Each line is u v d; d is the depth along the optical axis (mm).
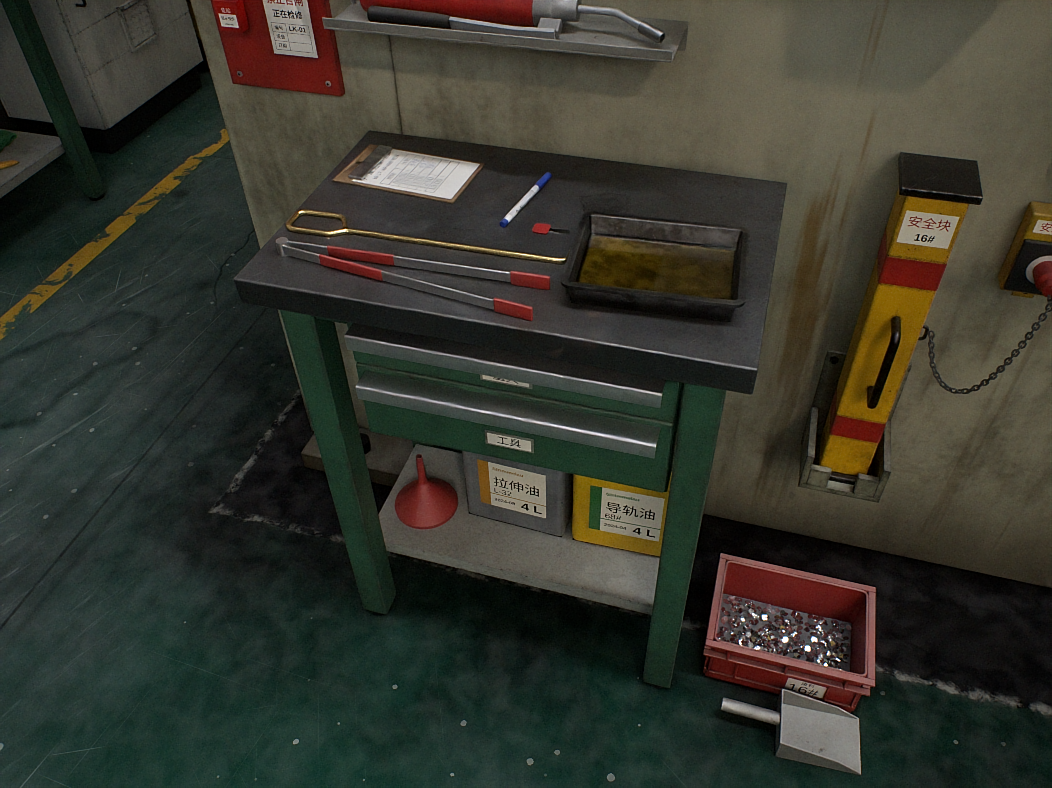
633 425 1104
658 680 1527
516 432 1188
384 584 1612
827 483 1486
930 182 1123
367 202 1220
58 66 2845
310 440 1947
